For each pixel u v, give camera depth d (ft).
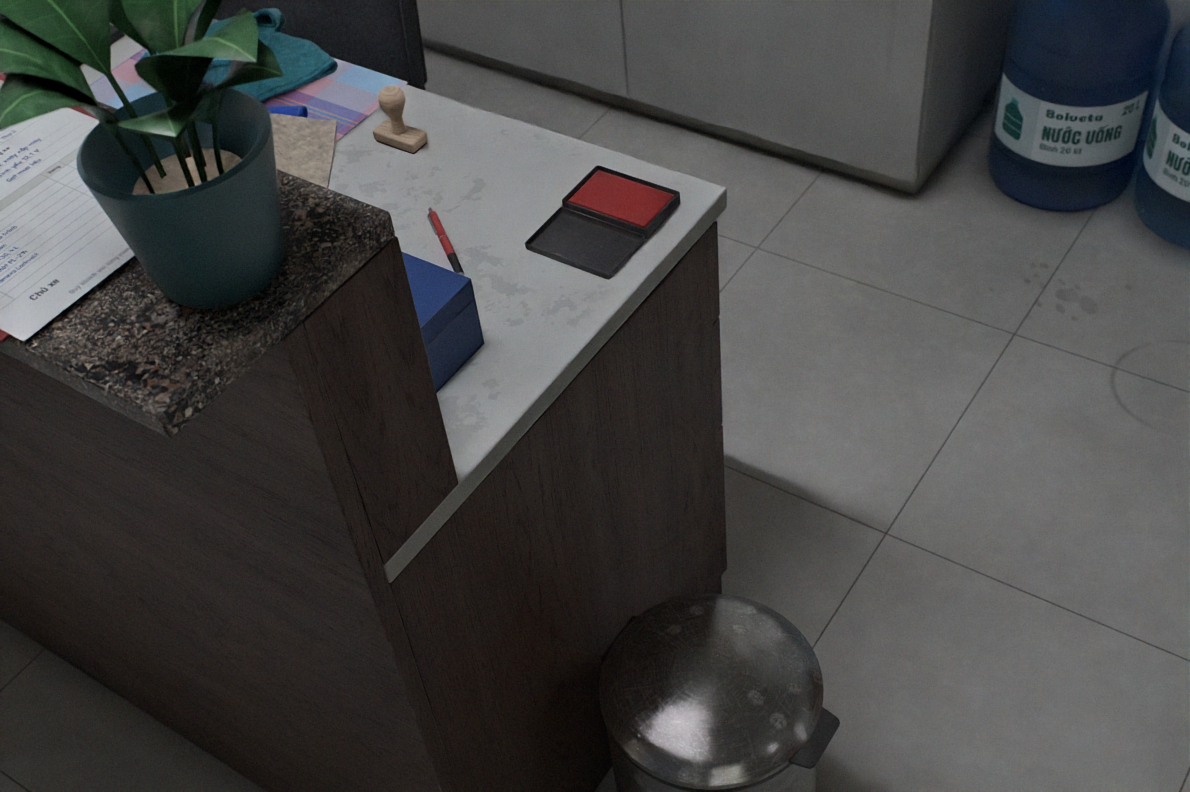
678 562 5.928
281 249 3.208
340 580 3.984
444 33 9.909
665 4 8.570
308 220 3.359
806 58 8.227
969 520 6.907
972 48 8.382
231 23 2.706
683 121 9.412
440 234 4.878
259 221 3.047
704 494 5.897
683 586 6.091
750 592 6.728
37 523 5.435
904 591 6.650
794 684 4.936
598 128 9.503
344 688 4.616
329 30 7.042
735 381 7.721
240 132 3.116
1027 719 6.126
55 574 5.803
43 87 2.674
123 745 6.459
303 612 4.348
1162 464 7.039
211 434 3.810
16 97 2.618
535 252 4.801
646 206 4.856
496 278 4.735
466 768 4.867
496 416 4.283
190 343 3.089
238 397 3.542
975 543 6.807
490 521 4.357
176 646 5.470
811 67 8.250
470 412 4.305
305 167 5.250
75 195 3.490
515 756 5.196
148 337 3.115
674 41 8.725
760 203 8.780
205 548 4.480
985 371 7.596
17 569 6.125
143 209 2.880
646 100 9.201
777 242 8.505
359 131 5.416
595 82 9.363
